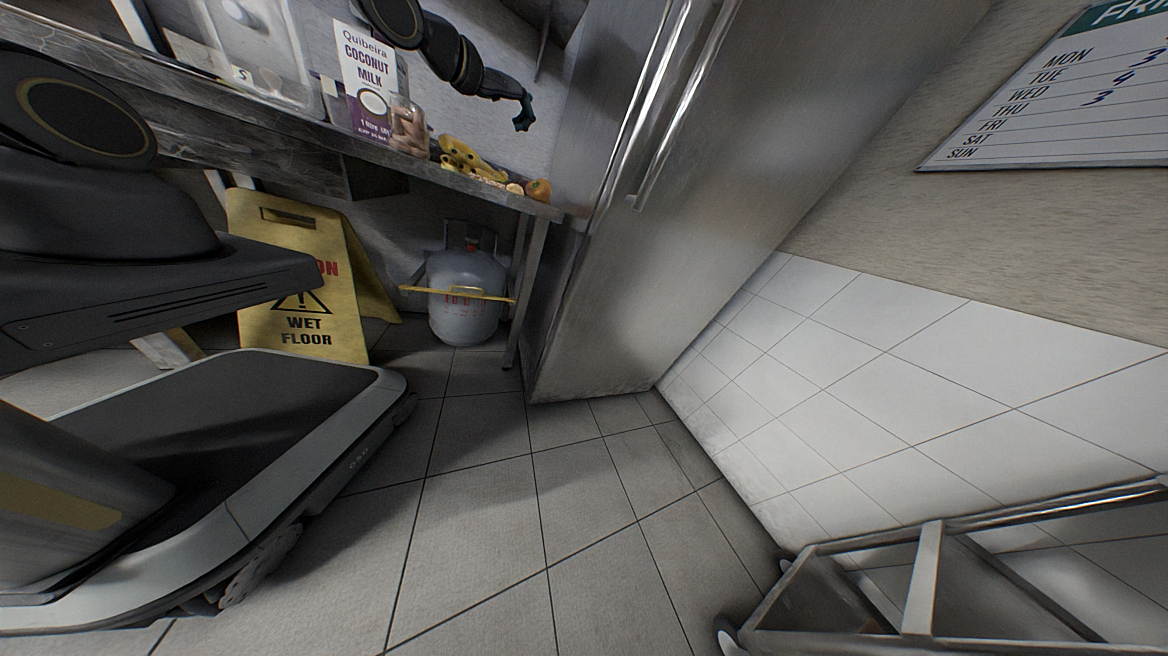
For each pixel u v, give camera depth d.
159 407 0.386
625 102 0.410
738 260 0.701
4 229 0.200
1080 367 0.395
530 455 0.728
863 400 0.609
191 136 0.345
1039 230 0.438
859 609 0.540
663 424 1.055
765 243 0.690
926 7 0.399
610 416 0.989
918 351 0.541
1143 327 0.362
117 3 0.469
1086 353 0.392
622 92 0.424
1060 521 0.397
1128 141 0.378
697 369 1.070
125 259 0.244
